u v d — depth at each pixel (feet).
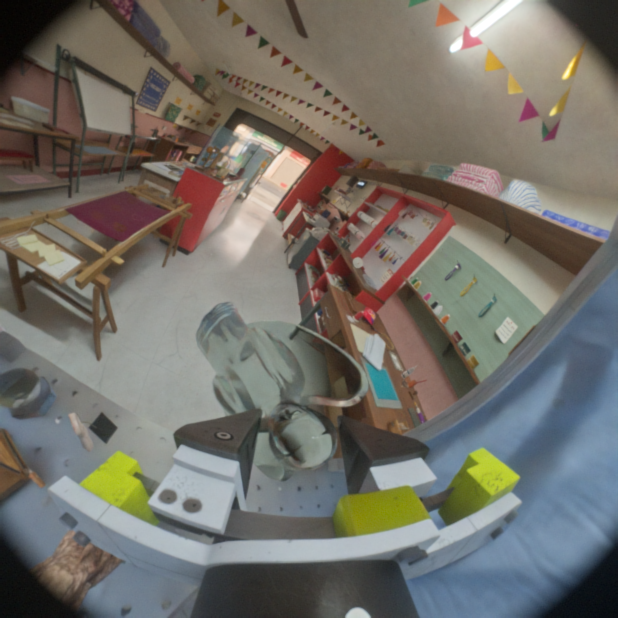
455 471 0.760
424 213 5.715
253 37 2.605
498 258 3.086
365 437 0.247
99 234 3.616
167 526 0.402
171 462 0.715
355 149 11.853
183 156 10.260
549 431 0.410
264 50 3.244
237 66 4.846
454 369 3.293
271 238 12.827
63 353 1.608
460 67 1.295
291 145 14.486
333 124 9.050
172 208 4.151
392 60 2.042
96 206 2.077
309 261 10.521
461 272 3.944
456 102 2.152
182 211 4.451
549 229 1.480
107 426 0.545
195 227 5.693
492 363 2.575
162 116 6.219
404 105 3.638
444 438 1.029
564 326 0.493
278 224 16.442
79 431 0.306
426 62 1.625
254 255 9.616
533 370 0.662
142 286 4.149
